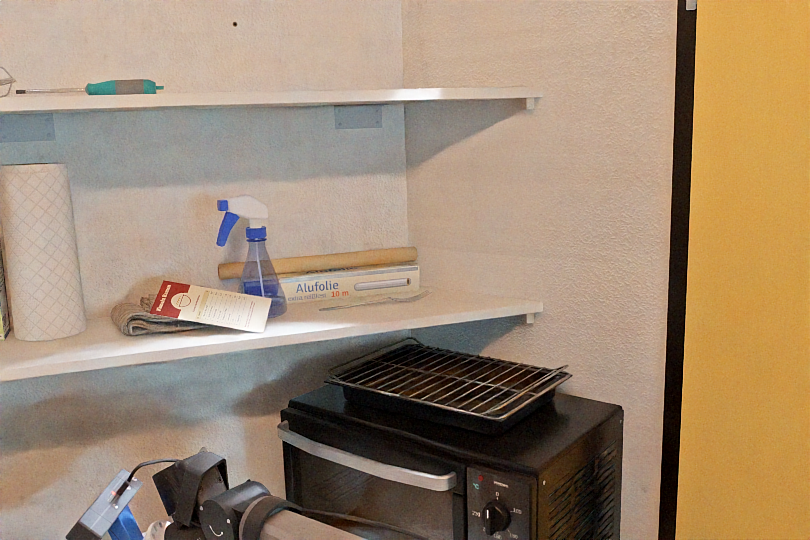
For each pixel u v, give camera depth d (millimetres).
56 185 1141
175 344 1119
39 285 1142
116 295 1296
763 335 1066
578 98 1203
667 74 1111
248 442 1421
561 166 1241
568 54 1201
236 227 1347
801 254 1018
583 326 1265
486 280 1368
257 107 1325
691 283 1117
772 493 1094
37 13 1183
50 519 1320
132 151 1266
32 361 1057
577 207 1235
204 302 1190
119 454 1342
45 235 1135
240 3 1286
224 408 1394
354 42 1364
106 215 1269
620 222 1195
